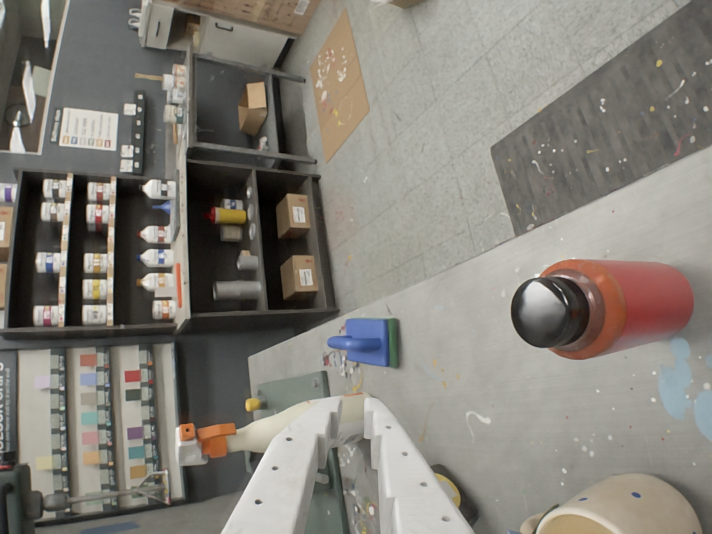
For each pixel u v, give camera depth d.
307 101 2.968
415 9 1.893
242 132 3.166
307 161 2.765
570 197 1.219
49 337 2.071
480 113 1.552
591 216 0.318
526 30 1.358
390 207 2.061
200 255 2.674
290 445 0.102
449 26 1.693
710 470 0.234
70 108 2.554
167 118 2.442
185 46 3.100
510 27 1.417
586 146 1.172
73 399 2.077
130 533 1.664
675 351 0.260
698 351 0.248
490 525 0.395
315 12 2.890
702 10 0.869
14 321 1.967
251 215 2.487
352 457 0.636
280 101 3.443
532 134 1.337
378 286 2.143
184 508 2.058
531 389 0.364
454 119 1.675
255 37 3.072
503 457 0.387
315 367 0.755
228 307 2.657
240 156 3.090
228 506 2.027
